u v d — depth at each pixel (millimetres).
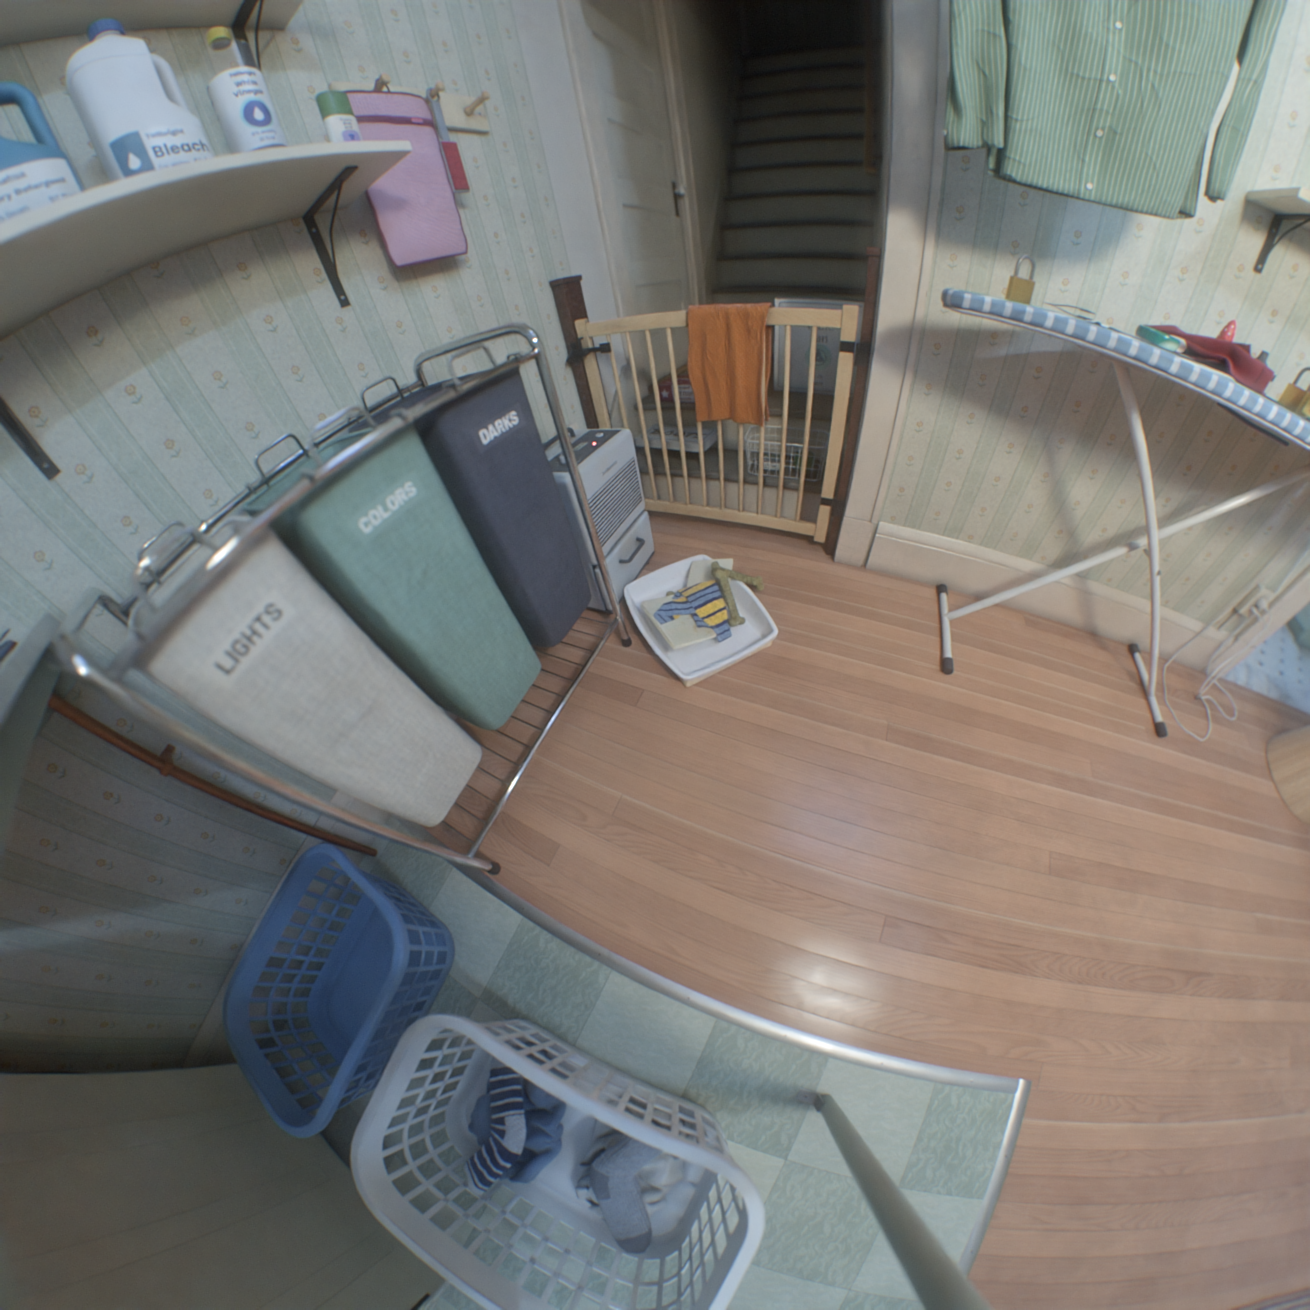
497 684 714
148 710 193
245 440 419
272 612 317
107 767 289
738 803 819
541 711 1043
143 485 292
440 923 679
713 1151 280
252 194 191
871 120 791
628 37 536
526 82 443
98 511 240
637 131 848
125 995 237
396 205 397
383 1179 239
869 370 771
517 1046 526
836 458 1007
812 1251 232
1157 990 325
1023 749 755
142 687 344
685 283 1576
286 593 328
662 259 1338
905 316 623
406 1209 212
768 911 668
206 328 287
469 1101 458
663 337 1572
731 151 1395
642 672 1081
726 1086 468
